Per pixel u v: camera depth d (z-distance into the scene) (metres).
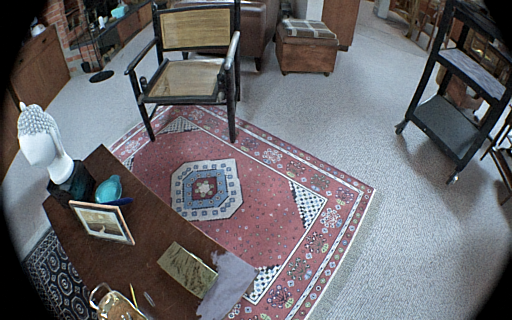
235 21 1.219
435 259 0.930
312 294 0.867
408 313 0.765
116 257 0.614
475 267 0.849
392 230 1.061
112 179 0.787
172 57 2.154
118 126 1.487
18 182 1.082
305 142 1.435
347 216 1.114
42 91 1.572
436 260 0.925
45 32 1.368
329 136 1.478
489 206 1.113
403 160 1.372
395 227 1.071
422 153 1.421
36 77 1.433
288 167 1.302
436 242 0.994
